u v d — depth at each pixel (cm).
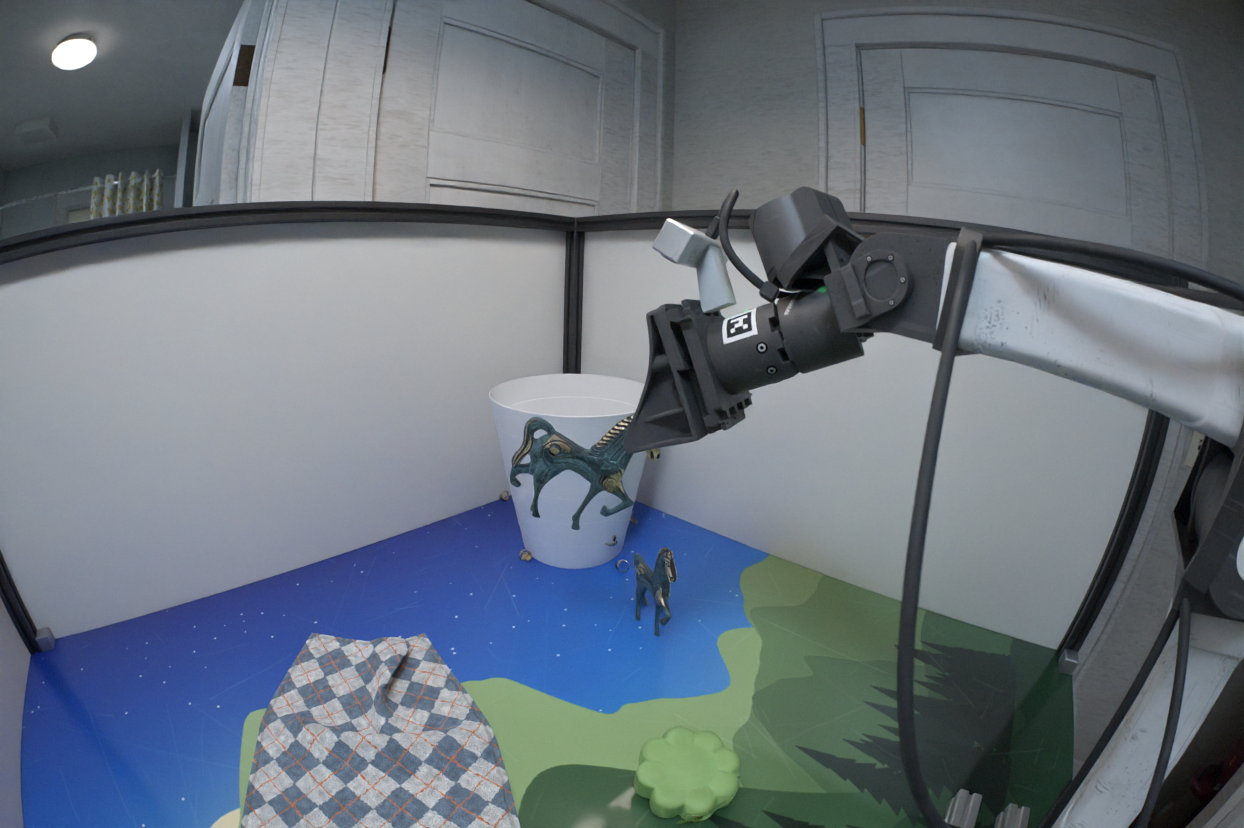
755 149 115.5
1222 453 9.6
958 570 58.7
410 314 77.0
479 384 91.1
